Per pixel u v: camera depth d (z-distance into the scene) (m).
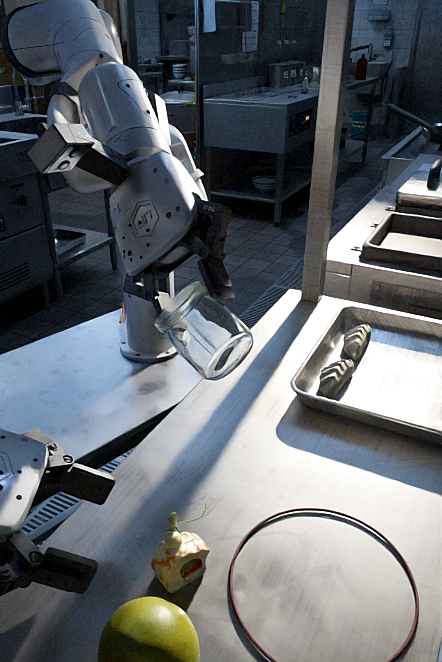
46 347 1.054
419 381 0.725
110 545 0.495
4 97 2.931
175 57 7.664
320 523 0.518
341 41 0.741
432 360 0.771
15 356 1.025
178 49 8.318
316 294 0.927
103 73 0.588
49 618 0.434
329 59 0.757
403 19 6.452
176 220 0.518
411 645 0.417
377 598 0.450
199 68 3.541
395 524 0.517
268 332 0.843
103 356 1.026
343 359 0.772
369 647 0.415
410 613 0.439
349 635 0.423
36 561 0.382
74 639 0.419
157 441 0.620
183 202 0.517
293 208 4.196
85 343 1.068
